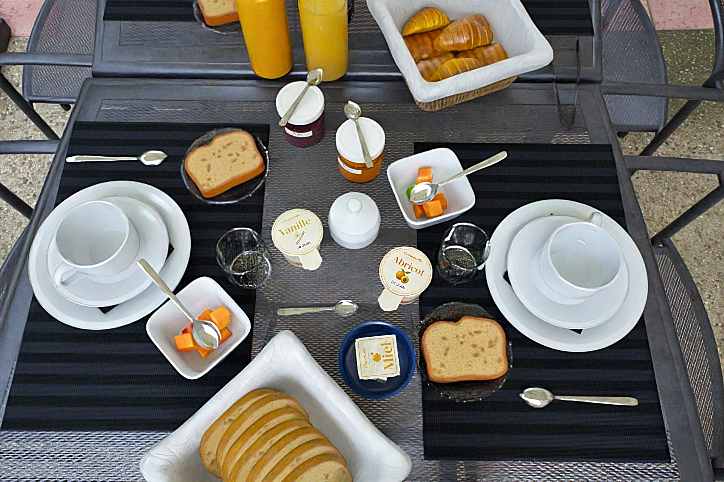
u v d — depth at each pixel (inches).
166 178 32.40
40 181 65.09
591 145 33.39
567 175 32.62
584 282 29.10
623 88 39.20
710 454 38.68
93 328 28.19
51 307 28.58
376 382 27.89
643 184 65.38
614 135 33.79
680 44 73.15
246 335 26.65
